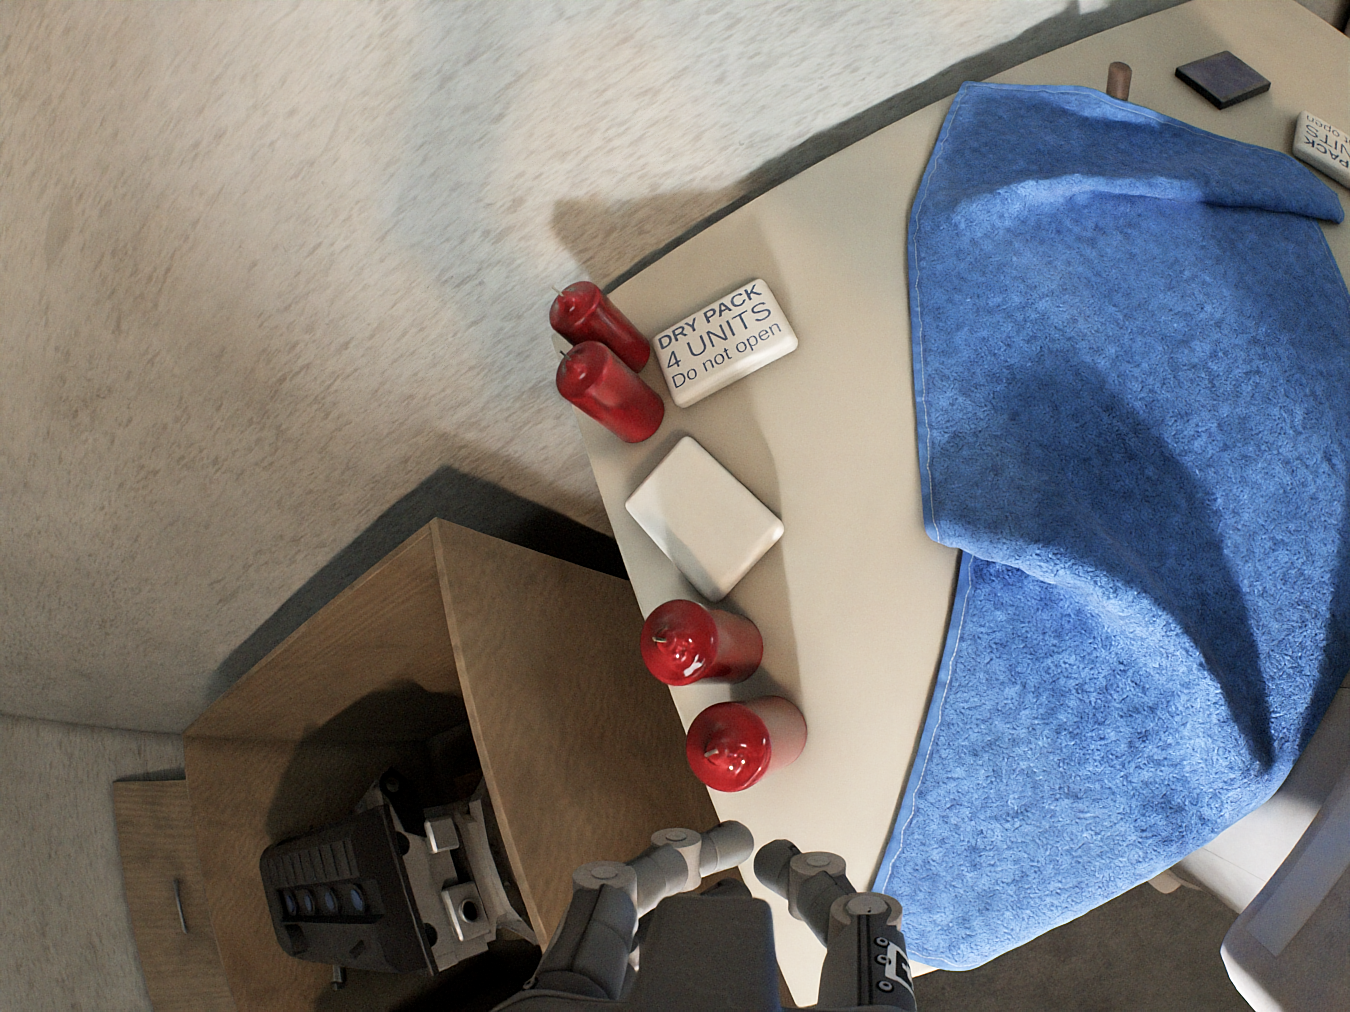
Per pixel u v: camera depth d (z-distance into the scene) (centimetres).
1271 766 19.5
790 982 29.1
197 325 39.1
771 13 36.3
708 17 35.4
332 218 38.4
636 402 41.7
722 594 38.1
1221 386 26.8
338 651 70.5
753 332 42.1
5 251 21.0
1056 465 31.2
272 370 47.9
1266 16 26.8
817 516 38.0
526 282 53.7
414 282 47.9
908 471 36.0
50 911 55.2
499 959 109.5
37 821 64.6
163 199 28.3
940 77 45.5
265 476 59.4
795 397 41.1
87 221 25.0
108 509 48.8
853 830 31.0
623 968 8.1
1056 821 25.5
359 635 68.7
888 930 9.2
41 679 66.7
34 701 71.1
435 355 56.8
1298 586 21.6
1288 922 9.9
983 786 28.2
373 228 41.2
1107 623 27.3
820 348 41.3
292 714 86.2
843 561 36.3
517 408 69.6
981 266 36.8
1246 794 19.6
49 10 11.5
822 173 46.0
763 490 40.2
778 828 33.0
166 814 97.3
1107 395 30.6
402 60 30.1
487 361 60.8
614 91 39.2
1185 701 23.2
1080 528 27.8
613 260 55.5
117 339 34.6
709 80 40.9
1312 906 9.2
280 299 42.1
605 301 41.5
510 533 95.5
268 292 40.8
